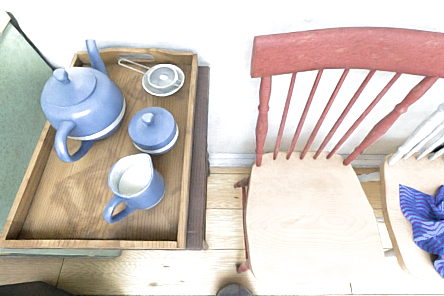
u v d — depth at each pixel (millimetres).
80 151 419
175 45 575
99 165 454
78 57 553
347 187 754
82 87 381
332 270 642
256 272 636
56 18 508
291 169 781
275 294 1000
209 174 1205
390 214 714
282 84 705
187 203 417
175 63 573
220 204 1170
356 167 1272
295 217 714
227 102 787
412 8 488
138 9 490
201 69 581
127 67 523
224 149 1121
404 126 925
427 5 482
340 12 496
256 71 458
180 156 466
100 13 498
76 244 351
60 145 365
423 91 513
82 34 544
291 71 477
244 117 870
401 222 705
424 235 667
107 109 407
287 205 730
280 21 516
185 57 556
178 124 499
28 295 821
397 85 706
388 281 1031
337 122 641
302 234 689
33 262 1034
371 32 425
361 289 1015
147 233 400
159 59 561
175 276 1023
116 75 557
